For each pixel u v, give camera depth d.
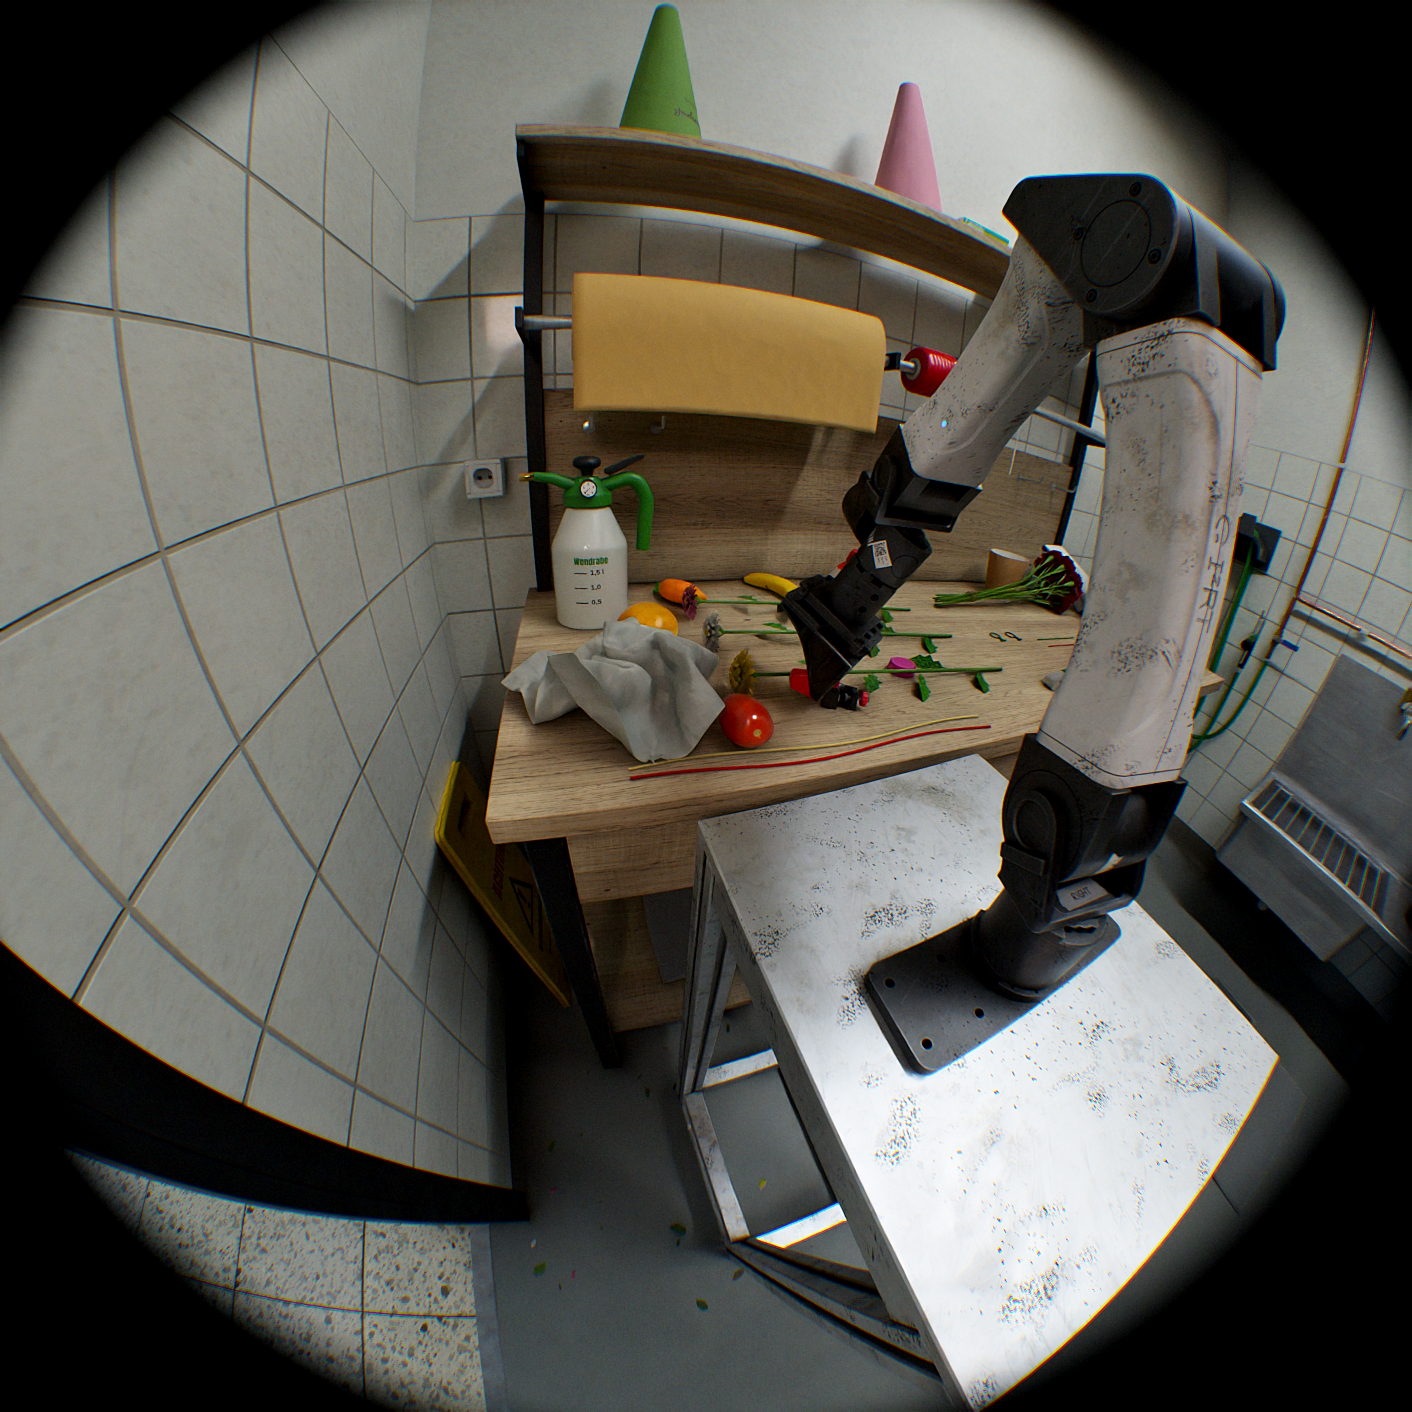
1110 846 0.160
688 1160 0.682
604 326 0.517
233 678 0.254
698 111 0.480
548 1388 0.278
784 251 0.657
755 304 0.546
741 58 0.423
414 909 0.534
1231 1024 0.153
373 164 0.320
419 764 0.648
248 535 0.269
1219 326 0.091
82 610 0.124
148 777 0.166
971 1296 0.085
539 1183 0.614
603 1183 0.630
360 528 0.478
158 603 0.180
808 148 0.544
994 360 0.210
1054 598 0.967
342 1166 0.216
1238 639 1.090
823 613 0.447
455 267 0.555
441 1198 0.329
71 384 0.093
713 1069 0.758
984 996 0.205
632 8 0.336
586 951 0.545
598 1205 0.591
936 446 0.282
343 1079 0.273
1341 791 0.704
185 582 0.203
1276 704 0.956
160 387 0.154
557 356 0.685
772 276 0.681
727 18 0.367
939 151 0.557
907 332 0.780
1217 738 1.193
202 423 0.199
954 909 0.269
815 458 0.847
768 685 0.570
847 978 0.232
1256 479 0.914
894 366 0.656
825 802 0.363
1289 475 0.792
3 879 0.068
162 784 0.176
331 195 0.266
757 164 0.418
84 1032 0.082
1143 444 0.127
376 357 0.469
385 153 0.336
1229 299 0.080
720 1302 0.439
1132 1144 0.120
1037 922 0.174
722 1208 0.527
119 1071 0.091
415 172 0.441
